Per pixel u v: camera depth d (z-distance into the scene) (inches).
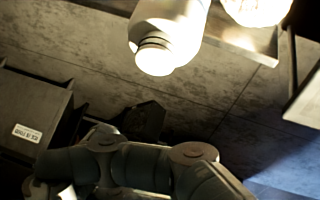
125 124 101.76
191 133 109.41
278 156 107.84
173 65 12.79
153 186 4.38
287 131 94.54
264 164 114.86
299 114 31.81
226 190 3.43
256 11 18.00
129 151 4.57
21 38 89.73
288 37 38.99
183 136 112.38
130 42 13.77
